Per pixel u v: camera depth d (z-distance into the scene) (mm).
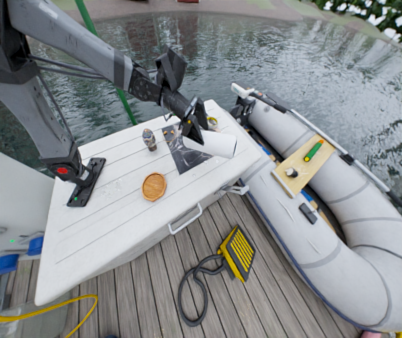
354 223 715
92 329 558
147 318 595
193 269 699
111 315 591
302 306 634
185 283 678
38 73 186
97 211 350
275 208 668
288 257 656
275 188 682
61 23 143
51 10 135
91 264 283
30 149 1690
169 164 449
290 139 1022
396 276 437
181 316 592
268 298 655
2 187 292
